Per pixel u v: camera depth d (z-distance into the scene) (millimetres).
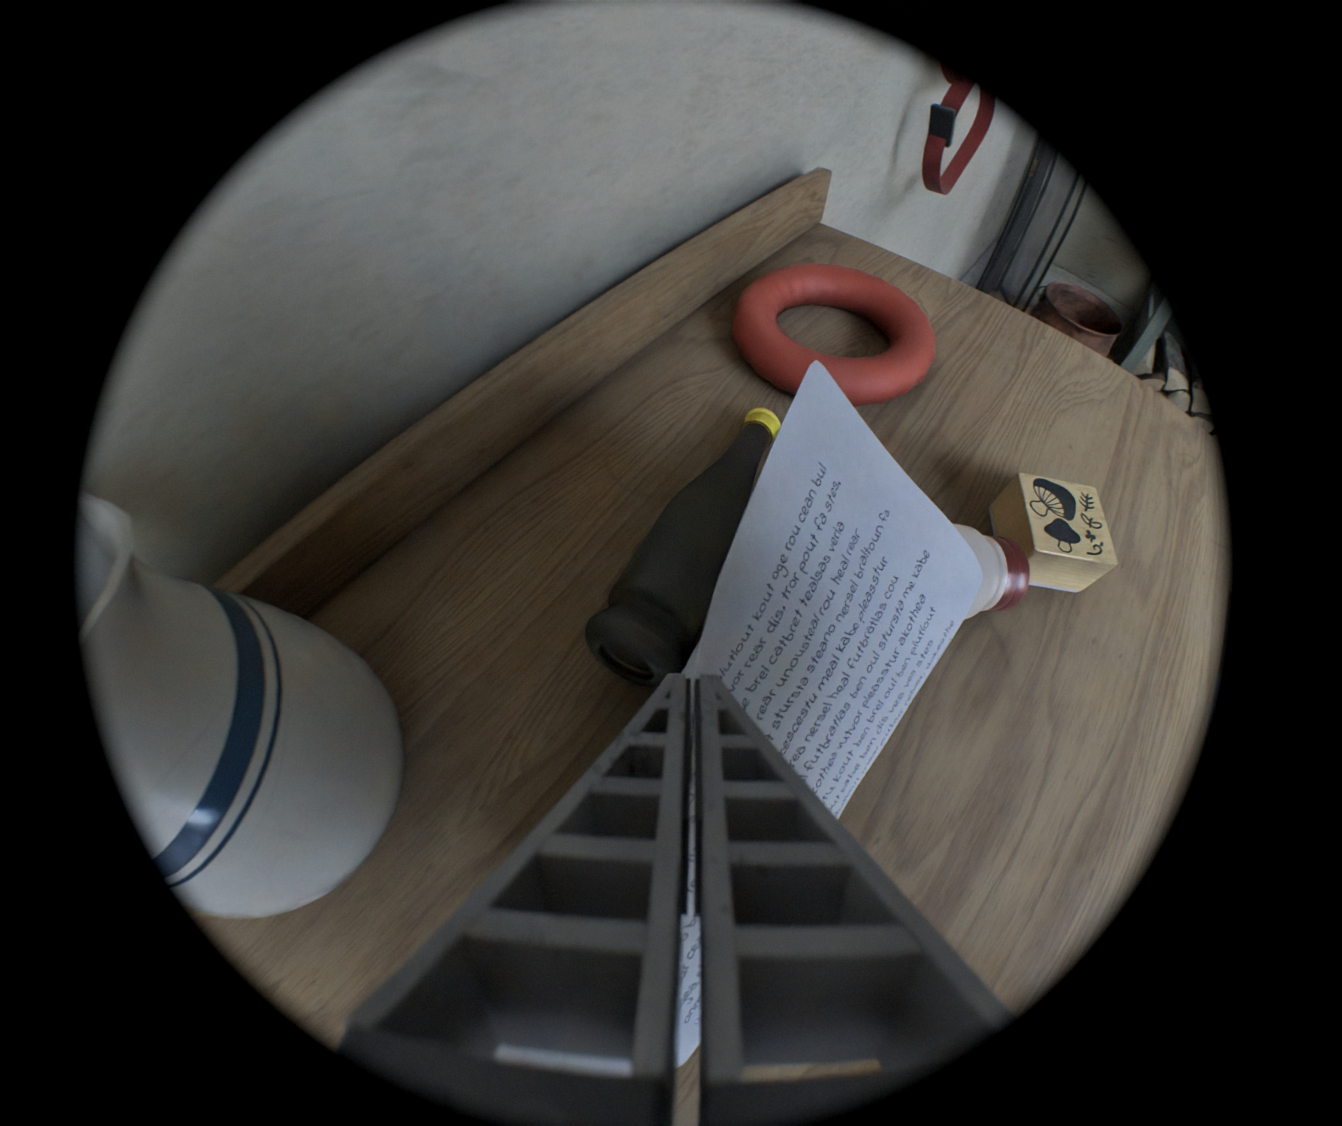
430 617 263
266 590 230
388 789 180
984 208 1210
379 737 177
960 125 704
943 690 239
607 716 237
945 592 179
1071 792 212
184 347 172
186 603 121
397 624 261
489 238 255
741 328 341
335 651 176
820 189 422
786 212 403
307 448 244
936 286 409
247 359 196
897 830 209
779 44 314
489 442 297
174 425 185
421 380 276
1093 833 202
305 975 180
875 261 427
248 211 161
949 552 179
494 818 215
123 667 87
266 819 127
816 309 389
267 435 223
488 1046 53
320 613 265
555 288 312
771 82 338
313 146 164
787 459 138
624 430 326
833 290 369
